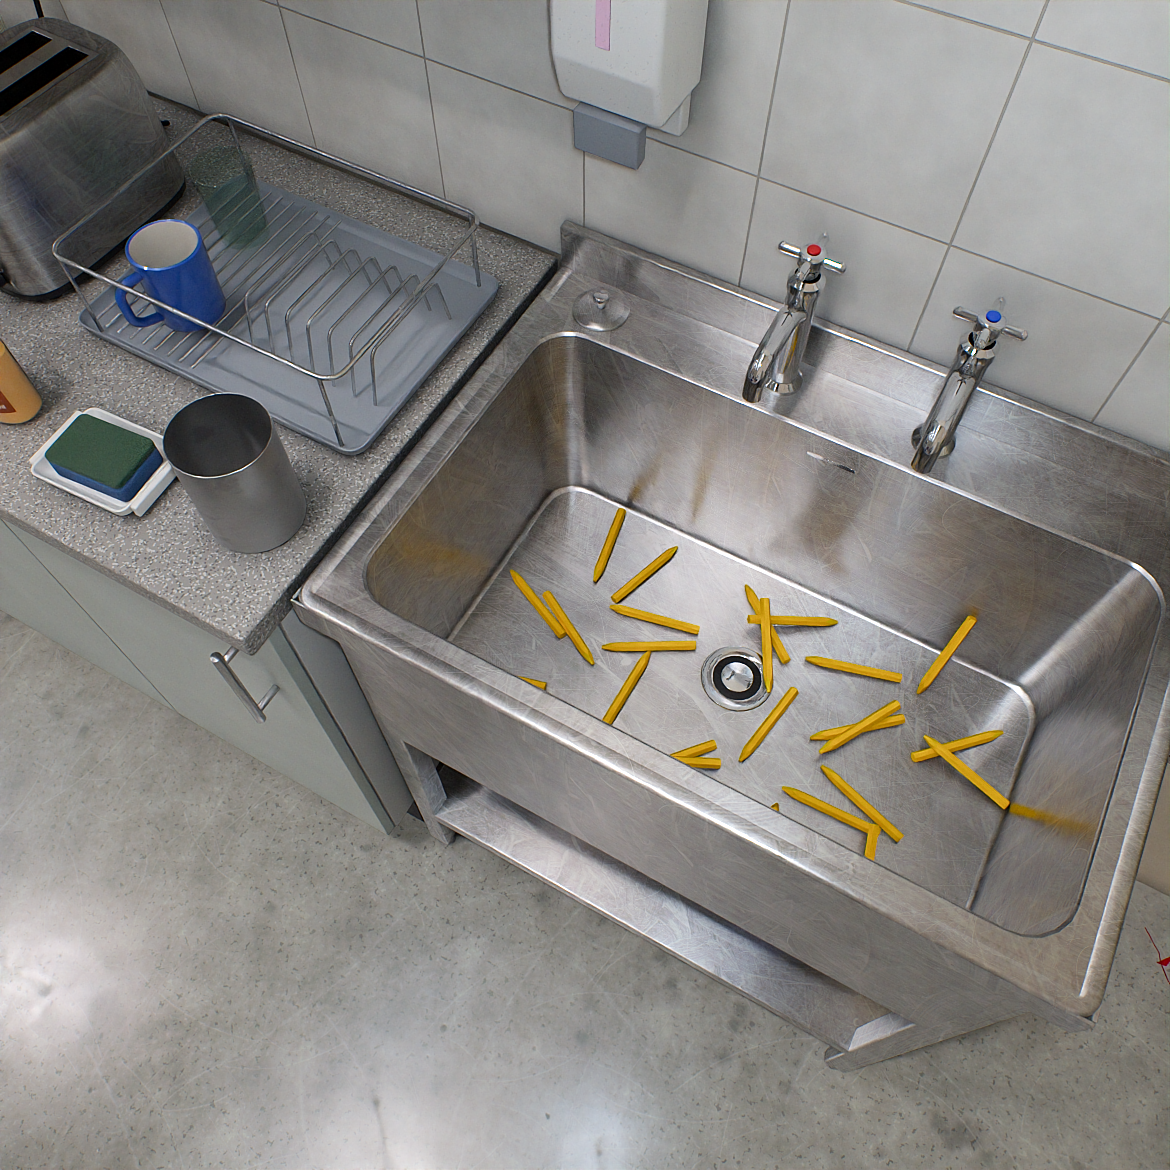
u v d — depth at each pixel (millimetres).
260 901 1702
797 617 1271
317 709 1190
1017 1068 1583
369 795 1474
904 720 1209
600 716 1218
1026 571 1087
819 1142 1529
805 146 938
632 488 1336
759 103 927
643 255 1135
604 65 858
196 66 1282
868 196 946
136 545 1002
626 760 893
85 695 1891
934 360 1058
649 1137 1530
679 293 1147
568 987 1637
